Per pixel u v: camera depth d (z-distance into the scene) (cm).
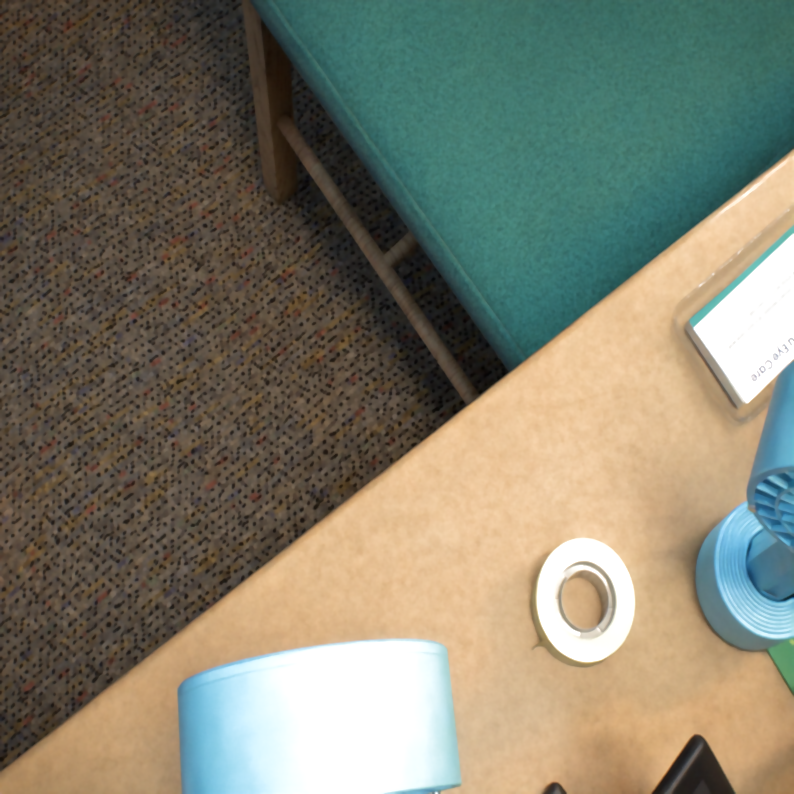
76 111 152.1
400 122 97.9
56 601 134.7
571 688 59.4
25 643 133.4
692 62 100.1
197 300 145.2
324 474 139.4
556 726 58.8
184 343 143.6
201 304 145.1
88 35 155.2
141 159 150.4
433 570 60.9
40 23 155.6
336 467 139.7
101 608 134.6
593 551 59.4
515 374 64.0
